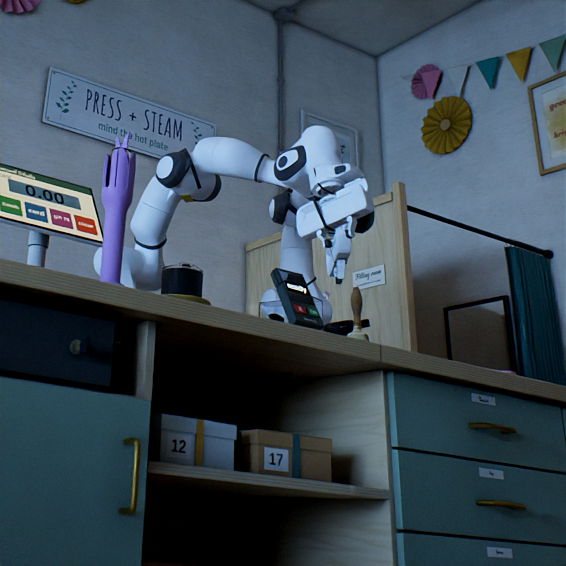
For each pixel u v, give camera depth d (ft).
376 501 5.217
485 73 16.322
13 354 4.151
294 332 4.999
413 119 17.882
